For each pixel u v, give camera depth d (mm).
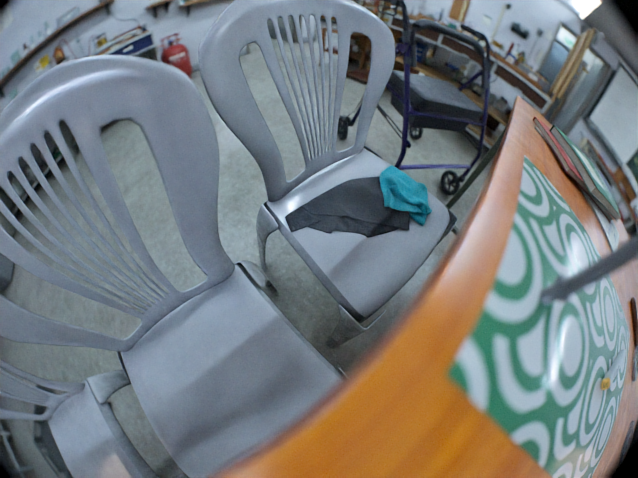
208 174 234
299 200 528
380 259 454
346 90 1691
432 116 682
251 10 216
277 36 281
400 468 51
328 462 55
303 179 546
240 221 983
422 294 98
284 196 527
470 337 79
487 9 1305
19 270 672
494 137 1352
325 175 581
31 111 69
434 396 68
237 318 388
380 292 419
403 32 488
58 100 89
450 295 90
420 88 647
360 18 316
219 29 195
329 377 337
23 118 63
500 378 67
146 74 129
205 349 359
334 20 4074
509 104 2217
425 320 84
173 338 362
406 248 469
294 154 1212
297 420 73
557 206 133
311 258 452
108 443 190
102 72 104
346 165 601
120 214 215
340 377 346
